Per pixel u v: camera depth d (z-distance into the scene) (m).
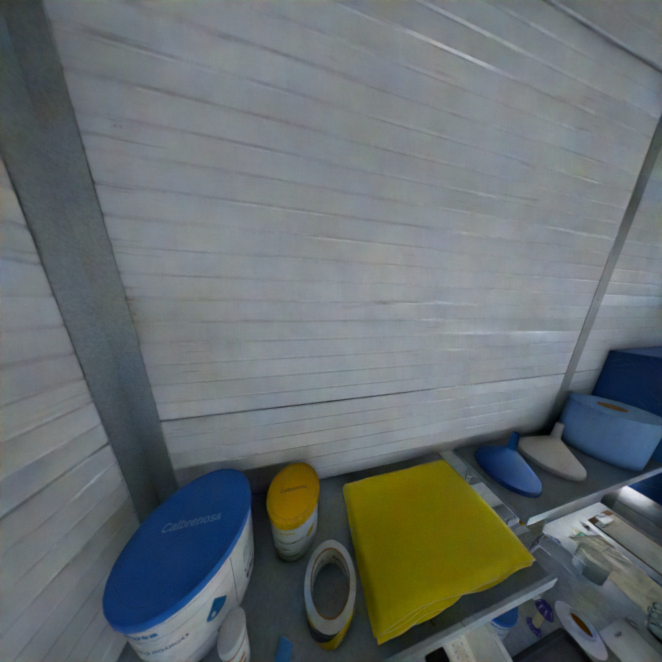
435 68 0.333
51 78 0.233
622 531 0.921
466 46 0.336
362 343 0.440
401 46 0.313
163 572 0.228
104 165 0.264
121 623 0.192
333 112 0.313
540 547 0.857
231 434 0.417
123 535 0.333
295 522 0.318
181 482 0.418
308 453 0.484
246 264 0.339
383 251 0.396
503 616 0.572
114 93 0.249
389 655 0.257
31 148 0.233
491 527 0.389
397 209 0.380
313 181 0.332
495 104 0.375
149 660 0.219
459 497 0.450
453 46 0.331
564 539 0.888
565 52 0.383
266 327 0.376
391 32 0.305
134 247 0.295
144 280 0.308
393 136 0.345
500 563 0.335
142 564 0.235
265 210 0.325
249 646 0.254
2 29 0.213
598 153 0.467
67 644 0.253
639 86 0.447
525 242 0.483
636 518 0.966
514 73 0.369
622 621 0.648
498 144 0.398
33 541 0.225
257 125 0.294
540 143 0.422
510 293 0.514
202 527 0.275
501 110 0.381
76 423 0.270
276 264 0.351
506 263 0.484
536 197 0.455
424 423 0.563
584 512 1.007
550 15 0.358
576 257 0.541
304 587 0.291
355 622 0.283
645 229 0.586
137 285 0.308
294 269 0.361
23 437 0.220
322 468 0.509
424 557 0.341
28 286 0.227
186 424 0.386
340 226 0.362
